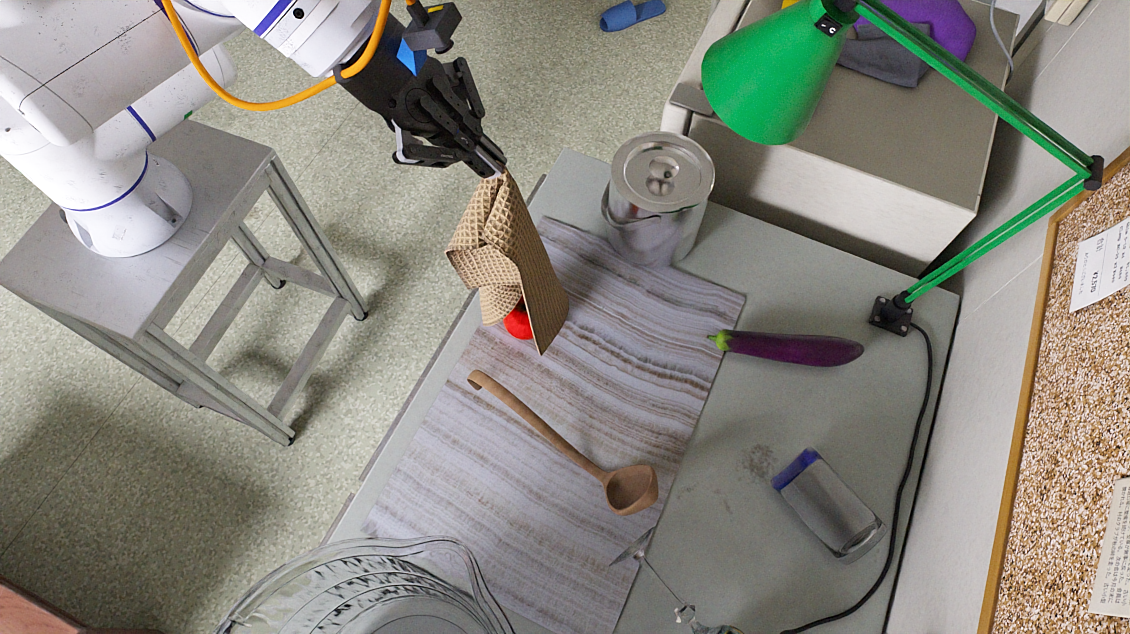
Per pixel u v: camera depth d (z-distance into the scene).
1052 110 1.010
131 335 1.057
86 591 1.518
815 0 0.653
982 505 0.745
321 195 2.016
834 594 0.862
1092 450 0.575
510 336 1.022
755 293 1.058
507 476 0.927
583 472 0.930
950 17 1.115
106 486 1.626
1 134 0.881
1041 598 0.560
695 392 0.982
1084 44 0.988
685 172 0.988
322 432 1.690
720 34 1.148
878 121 1.062
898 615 0.833
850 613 0.847
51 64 0.507
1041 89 1.092
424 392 0.984
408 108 0.585
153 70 0.563
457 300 1.858
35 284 1.098
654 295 1.054
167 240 1.137
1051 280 0.772
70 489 1.622
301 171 2.056
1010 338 0.845
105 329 1.097
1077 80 0.962
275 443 1.676
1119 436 0.548
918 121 1.063
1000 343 0.868
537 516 0.903
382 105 0.573
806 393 0.984
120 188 1.032
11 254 1.124
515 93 2.200
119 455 1.660
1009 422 0.762
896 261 1.143
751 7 1.179
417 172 2.055
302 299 1.858
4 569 1.538
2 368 1.763
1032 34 1.255
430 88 0.603
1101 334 0.632
